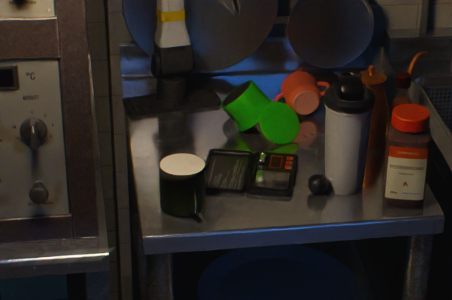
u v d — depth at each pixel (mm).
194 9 2627
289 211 2272
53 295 2170
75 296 2192
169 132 2507
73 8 1862
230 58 2703
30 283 2144
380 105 2480
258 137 2513
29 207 2032
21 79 1911
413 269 2369
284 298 2504
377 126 2489
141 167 2376
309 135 2536
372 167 2437
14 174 1994
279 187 2321
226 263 2589
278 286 2539
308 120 2593
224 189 2310
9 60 1890
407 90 2705
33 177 2005
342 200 2319
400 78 2315
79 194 2032
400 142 2234
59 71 1923
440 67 2822
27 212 2036
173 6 2474
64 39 1884
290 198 2313
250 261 2612
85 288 2217
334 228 2250
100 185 2232
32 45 1879
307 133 2543
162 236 2176
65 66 1908
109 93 2960
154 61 2527
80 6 1863
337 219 2259
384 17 2827
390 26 2842
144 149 2439
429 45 2829
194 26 2646
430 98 2778
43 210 2041
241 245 2223
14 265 2013
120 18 2680
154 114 2571
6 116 1938
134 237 2759
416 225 2290
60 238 2069
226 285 2530
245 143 2488
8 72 1896
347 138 2262
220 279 2546
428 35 2828
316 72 2801
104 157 3107
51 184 2019
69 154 1989
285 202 2299
